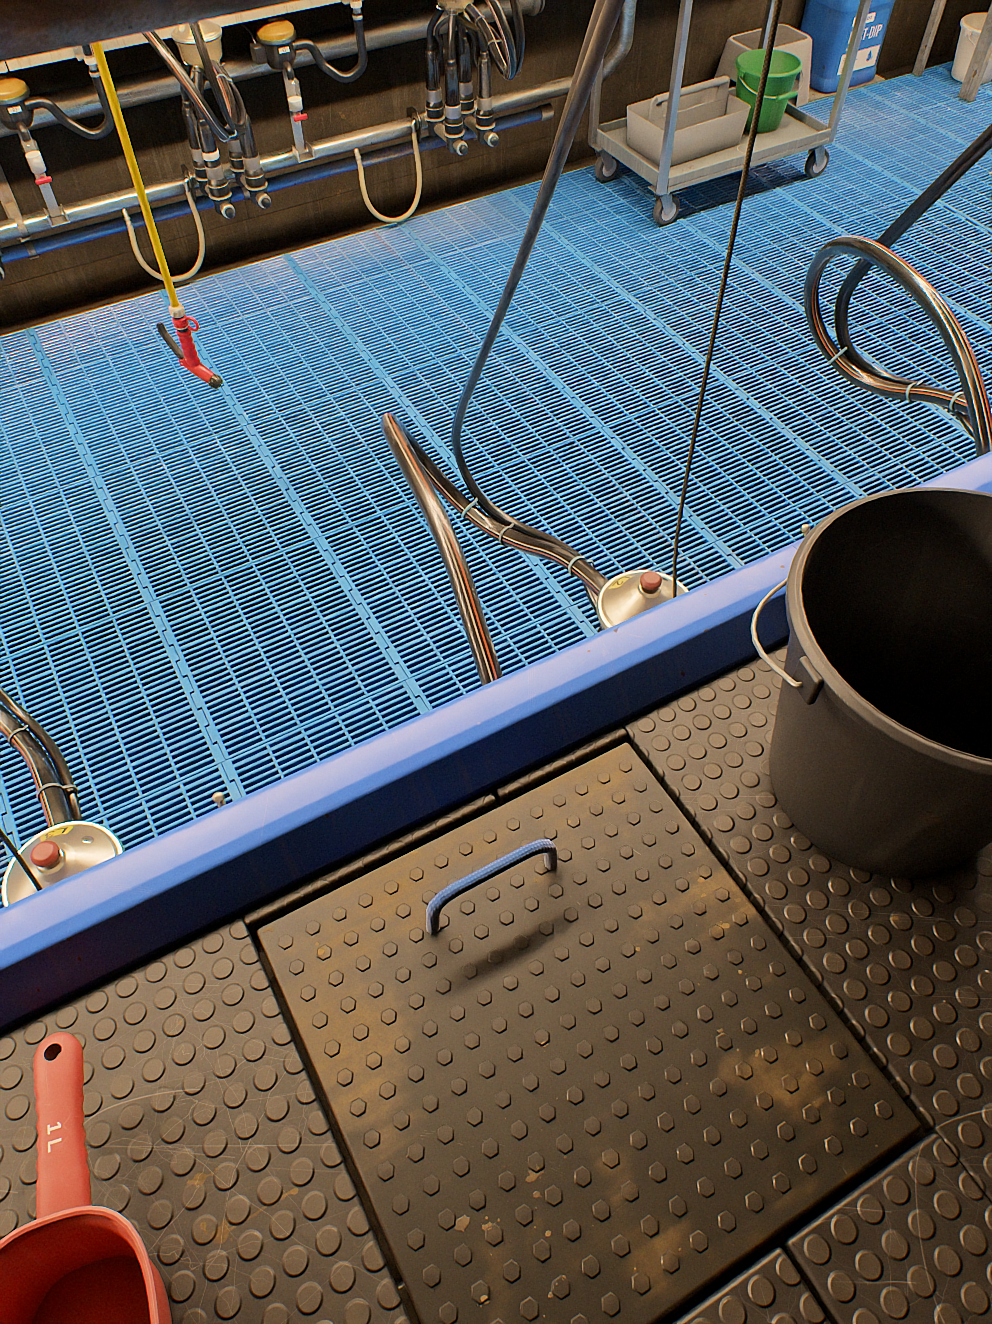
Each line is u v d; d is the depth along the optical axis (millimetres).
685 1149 693
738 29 3654
